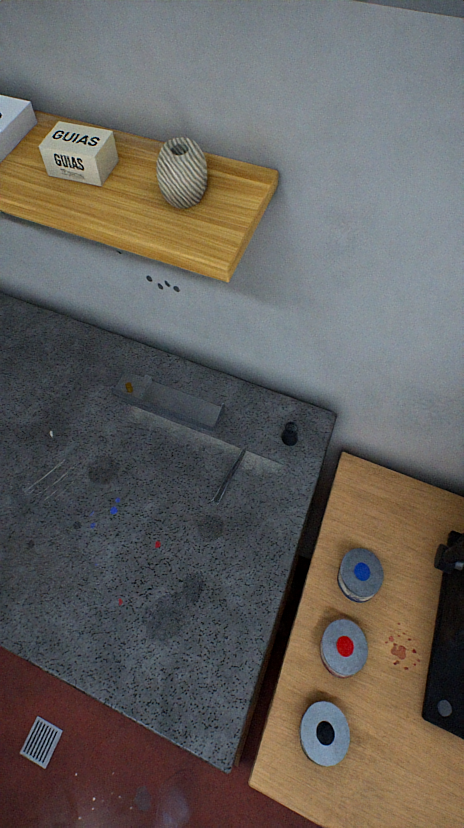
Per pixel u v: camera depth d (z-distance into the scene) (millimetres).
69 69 722
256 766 825
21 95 791
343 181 676
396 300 783
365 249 739
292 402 1040
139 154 728
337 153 651
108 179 699
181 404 1040
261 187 682
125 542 896
